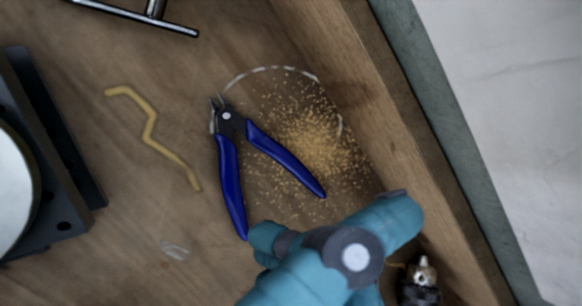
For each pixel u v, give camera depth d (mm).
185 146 195
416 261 297
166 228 197
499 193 155
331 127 236
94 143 174
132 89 178
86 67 168
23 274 169
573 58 87
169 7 180
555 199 128
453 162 196
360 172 254
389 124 189
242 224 207
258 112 211
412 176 212
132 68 177
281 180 226
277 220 229
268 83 211
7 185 108
